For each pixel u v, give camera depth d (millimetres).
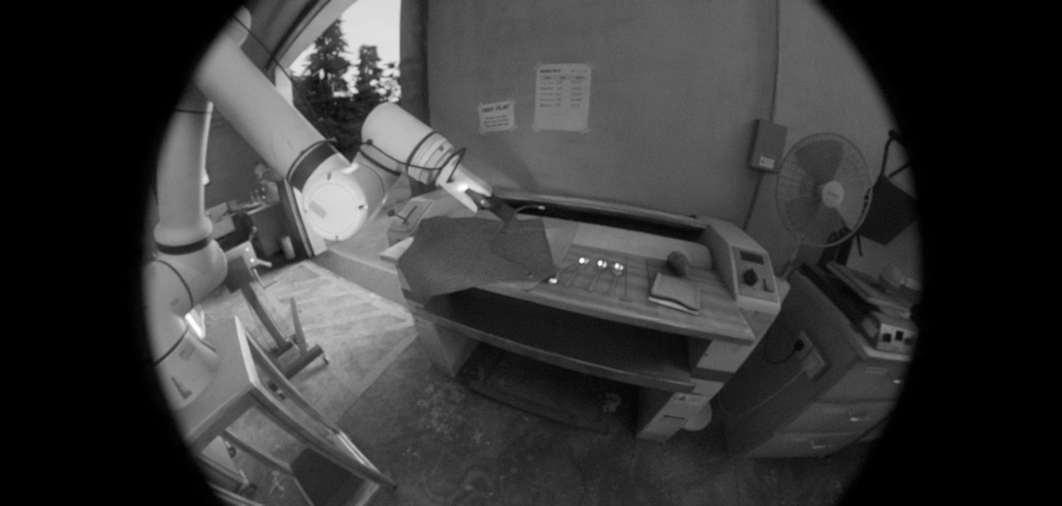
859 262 538
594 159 923
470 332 767
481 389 1038
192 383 158
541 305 884
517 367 1346
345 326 1522
